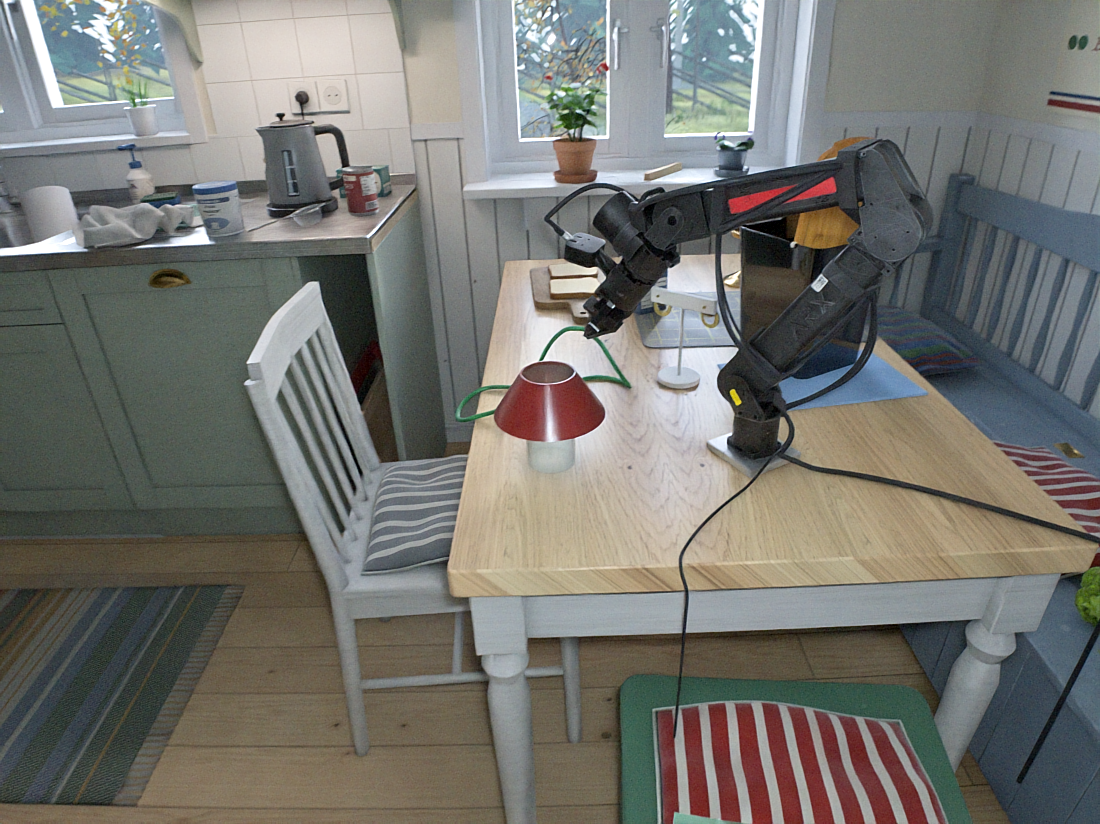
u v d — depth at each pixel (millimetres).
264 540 1986
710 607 835
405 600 1178
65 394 1707
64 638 1648
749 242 1132
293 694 1502
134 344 1651
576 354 1259
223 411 1743
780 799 751
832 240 1080
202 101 1912
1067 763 943
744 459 911
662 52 1949
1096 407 1536
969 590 828
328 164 1992
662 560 758
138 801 1278
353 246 1493
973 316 1928
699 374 1169
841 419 1018
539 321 1411
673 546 778
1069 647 985
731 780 787
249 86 1886
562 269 1620
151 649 1615
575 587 765
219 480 1845
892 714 899
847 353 1150
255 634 1662
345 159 1734
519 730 921
